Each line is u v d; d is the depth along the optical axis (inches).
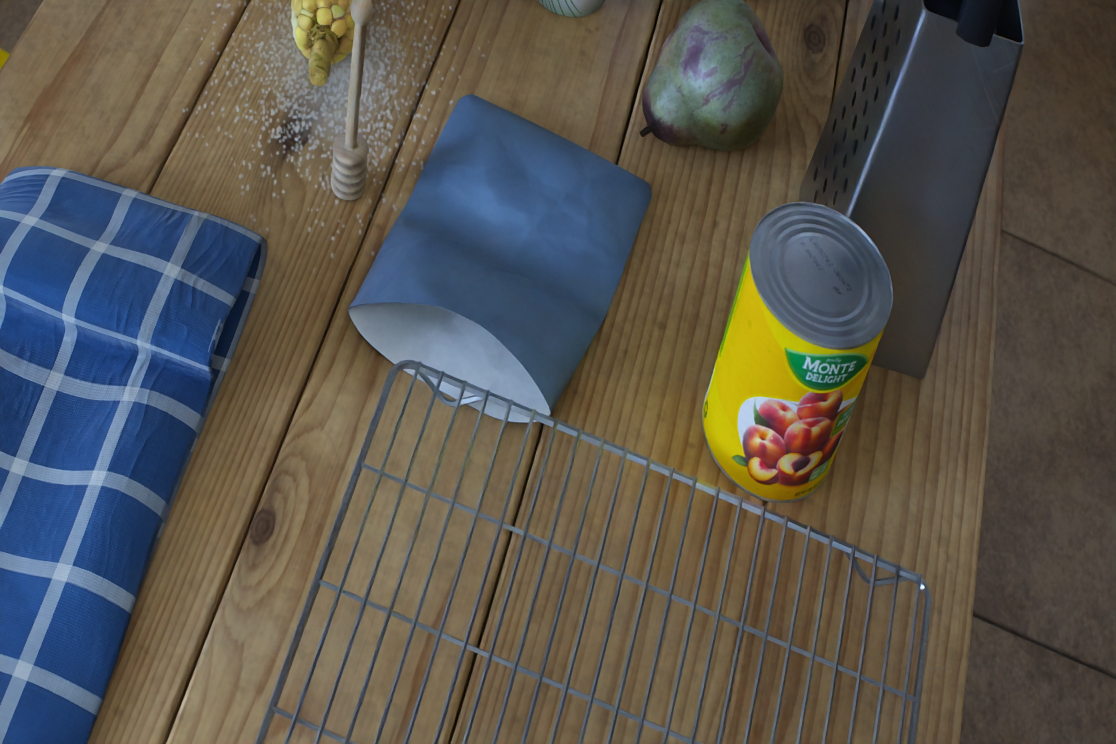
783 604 29.32
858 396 32.05
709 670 28.48
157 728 27.01
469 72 35.86
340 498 29.70
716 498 29.34
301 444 30.25
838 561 29.92
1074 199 85.03
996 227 35.07
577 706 27.90
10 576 27.87
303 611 27.51
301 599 28.54
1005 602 70.48
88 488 28.66
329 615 27.44
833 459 31.16
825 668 28.69
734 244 33.89
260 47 35.73
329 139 34.40
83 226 30.93
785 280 28.00
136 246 30.52
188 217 31.29
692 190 34.60
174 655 27.75
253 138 34.23
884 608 29.46
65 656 27.15
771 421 29.02
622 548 29.66
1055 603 70.68
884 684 27.69
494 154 33.86
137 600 28.24
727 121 33.43
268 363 31.16
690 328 32.55
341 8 34.34
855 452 31.30
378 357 31.46
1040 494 73.89
